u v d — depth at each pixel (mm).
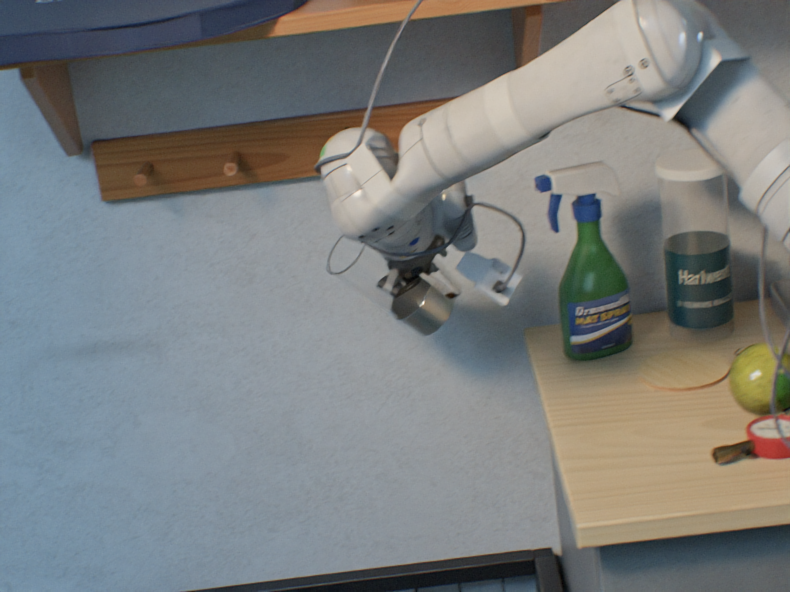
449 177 1703
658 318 2231
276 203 2200
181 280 2231
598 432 1974
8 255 2212
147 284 2232
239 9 1845
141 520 2347
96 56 1884
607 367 2121
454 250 2230
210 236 2212
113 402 2286
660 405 2016
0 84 2136
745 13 2138
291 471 2330
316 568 2381
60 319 2244
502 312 2262
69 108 2103
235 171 2084
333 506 2350
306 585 2347
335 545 2370
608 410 2020
